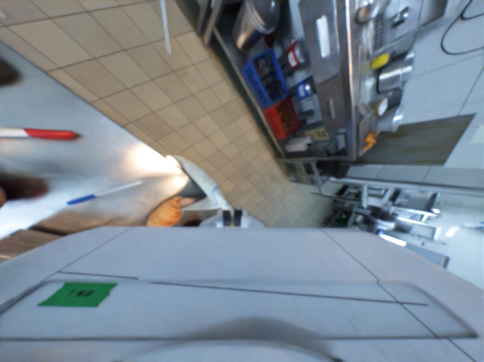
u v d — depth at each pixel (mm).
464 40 651
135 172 259
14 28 547
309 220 2919
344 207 3200
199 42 904
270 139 1541
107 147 227
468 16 602
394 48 769
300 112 1413
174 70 874
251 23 712
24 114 175
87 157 218
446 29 654
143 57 777
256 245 63
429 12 644
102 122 216
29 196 196
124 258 53
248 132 1342
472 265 2929
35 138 185
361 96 721
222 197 150
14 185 186
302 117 1360
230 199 1469
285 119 1257
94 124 211
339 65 601
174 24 810
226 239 67
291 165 1686
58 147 198
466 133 900
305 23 555
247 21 711
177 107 943
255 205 1739
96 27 657
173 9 788
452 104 833
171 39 822
